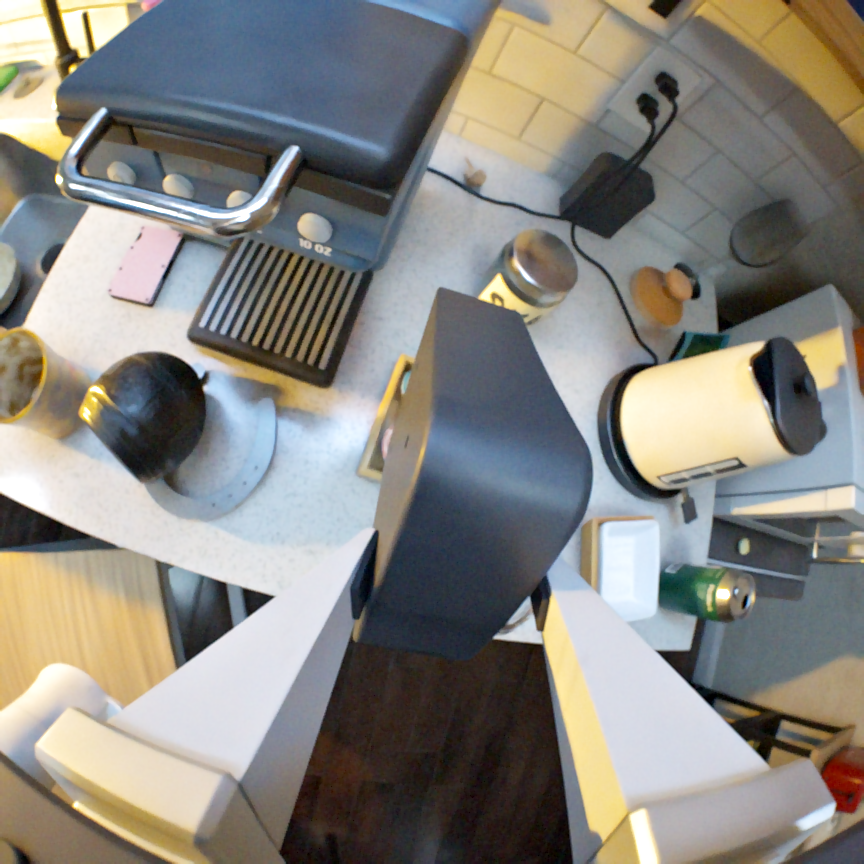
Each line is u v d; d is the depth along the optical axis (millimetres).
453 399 87
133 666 441
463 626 105
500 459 82
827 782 563
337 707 1144
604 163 434
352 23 133
